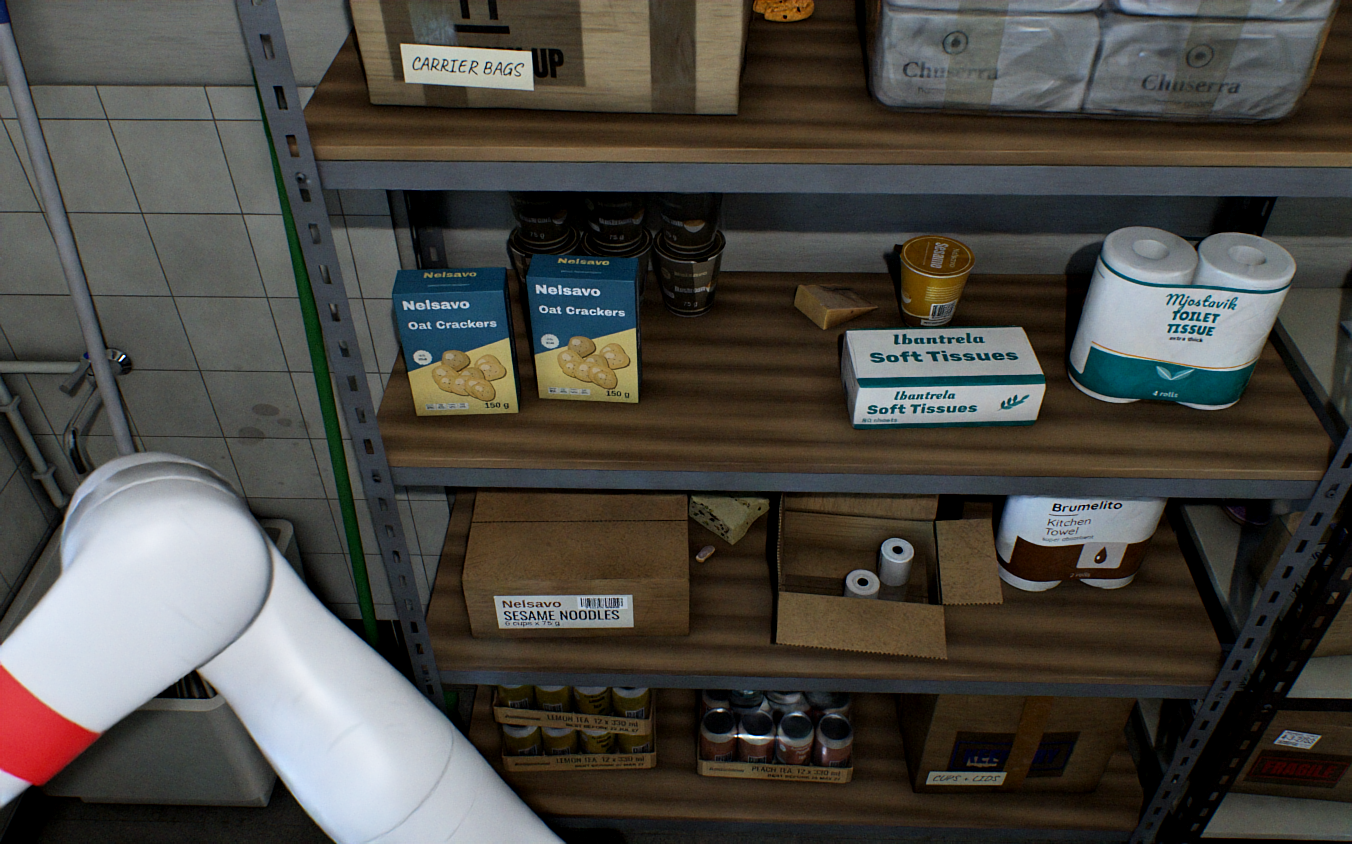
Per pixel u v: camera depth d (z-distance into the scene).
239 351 1.810
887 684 1.633
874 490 1.370
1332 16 1.300
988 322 1.555
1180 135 1.084
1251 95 1.064
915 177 1.086
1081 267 1.663
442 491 2.010
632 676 1.639
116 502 0.522
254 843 2.007
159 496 0.521
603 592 1.600
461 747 0.663
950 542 1.676
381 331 1.774
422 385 1.384
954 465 1.340
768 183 1.095
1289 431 1.380
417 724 0.637
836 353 1.506
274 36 1.008
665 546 1.626
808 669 1.622
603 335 1.364
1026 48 1.057
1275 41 1.029
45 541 2.029
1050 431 1.384
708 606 1.711
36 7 1.451
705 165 1.085
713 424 1.400
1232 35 1.030
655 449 1.366
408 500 2.028
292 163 1.093
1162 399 1.408
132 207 1.637
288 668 0.619
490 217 1.638
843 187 1.096
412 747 0.628
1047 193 1.093
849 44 1.253
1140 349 1.360
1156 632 1.666
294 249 1.604
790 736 1.881
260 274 1.709
